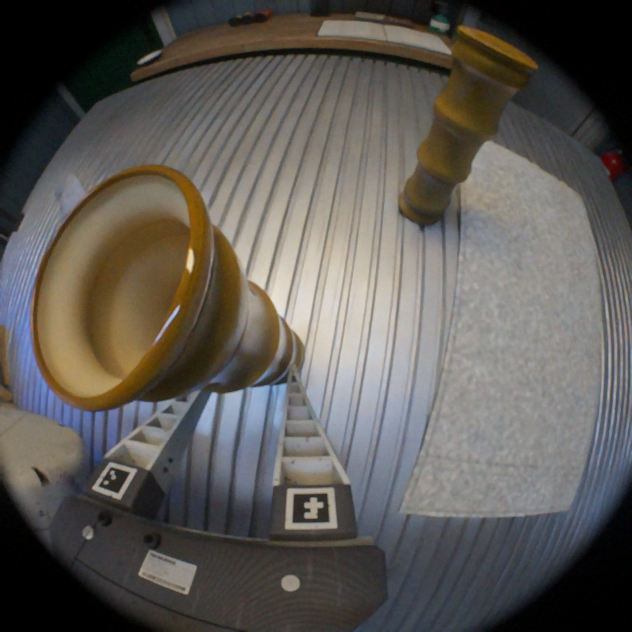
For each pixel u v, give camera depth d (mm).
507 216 319
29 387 286
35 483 60
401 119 388
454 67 120
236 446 276
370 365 285
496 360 276
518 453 248
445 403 268
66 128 879
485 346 280
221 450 268
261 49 483
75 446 116
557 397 259
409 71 437
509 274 299
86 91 720
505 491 237
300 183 340
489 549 221
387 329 293
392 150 352
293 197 348
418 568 223
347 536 70
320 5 487
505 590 192
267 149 359
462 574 215
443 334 290
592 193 349
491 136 159
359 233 319
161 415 127
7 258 362
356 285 305
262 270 312
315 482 108
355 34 427
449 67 449
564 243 310
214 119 396
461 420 263
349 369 285
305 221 326
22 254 360
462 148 184
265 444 280
